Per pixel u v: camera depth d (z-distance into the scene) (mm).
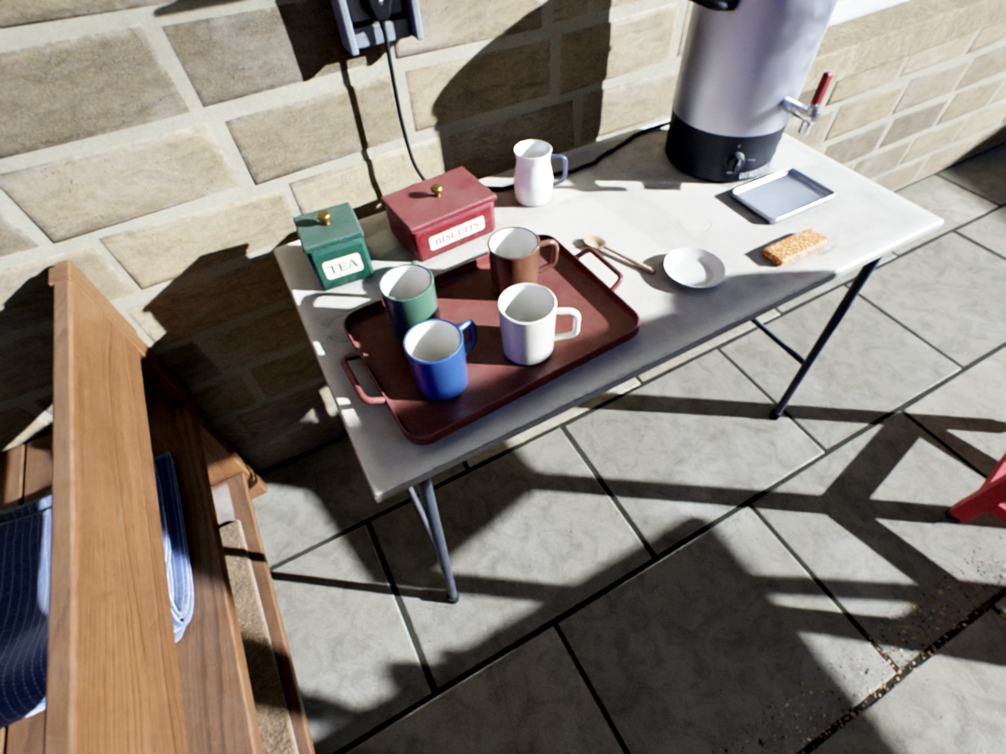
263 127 863
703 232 955
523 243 846
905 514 1346
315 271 860
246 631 1086
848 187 1026
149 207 864
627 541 1331
